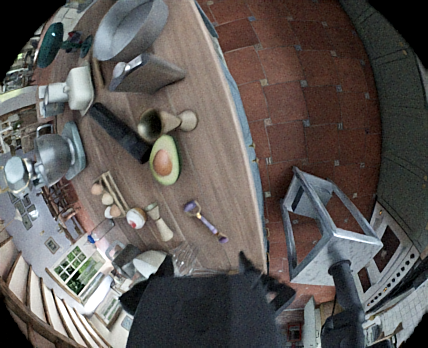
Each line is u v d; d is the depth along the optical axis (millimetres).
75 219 3508
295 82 769
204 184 311
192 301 80
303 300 2099
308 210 963
